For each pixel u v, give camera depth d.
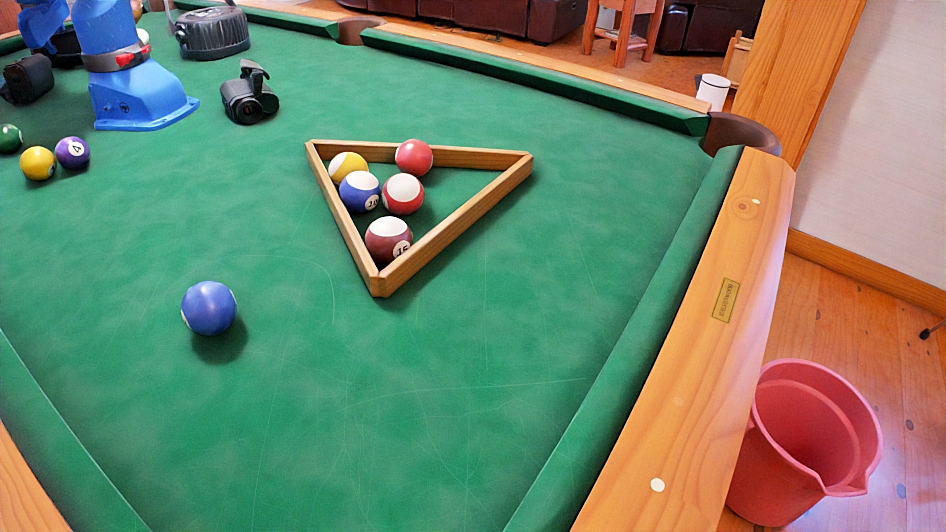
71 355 0.464
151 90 0.852
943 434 1.238
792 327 1.580
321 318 0.526
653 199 0.734
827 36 1.341
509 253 0.622
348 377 0.470
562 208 0.704
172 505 0.359
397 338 0.510
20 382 0.387
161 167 0.759
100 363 0.460
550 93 1.041
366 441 0.419
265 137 0.843
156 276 0.563
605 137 0.889
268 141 0.831
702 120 0.896
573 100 1.017
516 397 0.460
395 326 0.522
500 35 4.039
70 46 1.135
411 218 0.671
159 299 0.534
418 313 0.538
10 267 0.561
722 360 0.440
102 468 0.376
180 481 0.376
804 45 1.396
